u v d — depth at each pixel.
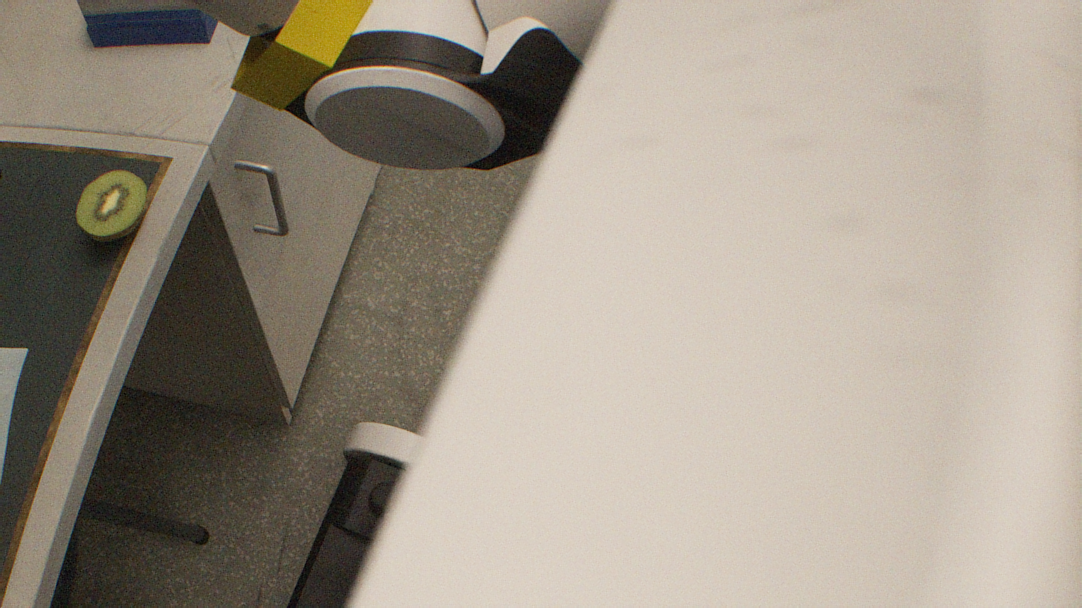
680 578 0.060
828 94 0.063
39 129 0.619
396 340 1.493
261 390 1.300
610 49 0.087
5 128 0.619
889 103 0.058
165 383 1.392
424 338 1.495
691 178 0.072
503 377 0.080
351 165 1.192
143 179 0.615
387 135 0.308
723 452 0.061
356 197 1.308
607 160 0.081
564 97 0.273
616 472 0.067
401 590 0.079
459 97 0.273
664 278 0.070
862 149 0.059
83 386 0.600
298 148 0.904
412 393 1.486
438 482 0.081
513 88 0.268
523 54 0.259
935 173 0.054
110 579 1.447
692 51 0.077
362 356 1.490
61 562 0.617
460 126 0.291
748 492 0.058
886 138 0.058
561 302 0.078
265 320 1.036
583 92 0.088
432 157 0.322
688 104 0.075
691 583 0.059
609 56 0.087
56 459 0.595
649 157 0.076
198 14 0.588
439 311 1.500
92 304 0.605
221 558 1.454
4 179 0.614
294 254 1.062
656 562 0.062
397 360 1.490
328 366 1.487
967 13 0.053
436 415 0.085
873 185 0.058
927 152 0.054
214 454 1.469
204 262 0.866
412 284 1.504
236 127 0.694
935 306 0.051
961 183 0.052
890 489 0.051
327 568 1.264
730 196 0.068
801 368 0.058
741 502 0.059
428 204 1.519
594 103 0.085
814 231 0.061
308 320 1.275
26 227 0.610
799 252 0.061
